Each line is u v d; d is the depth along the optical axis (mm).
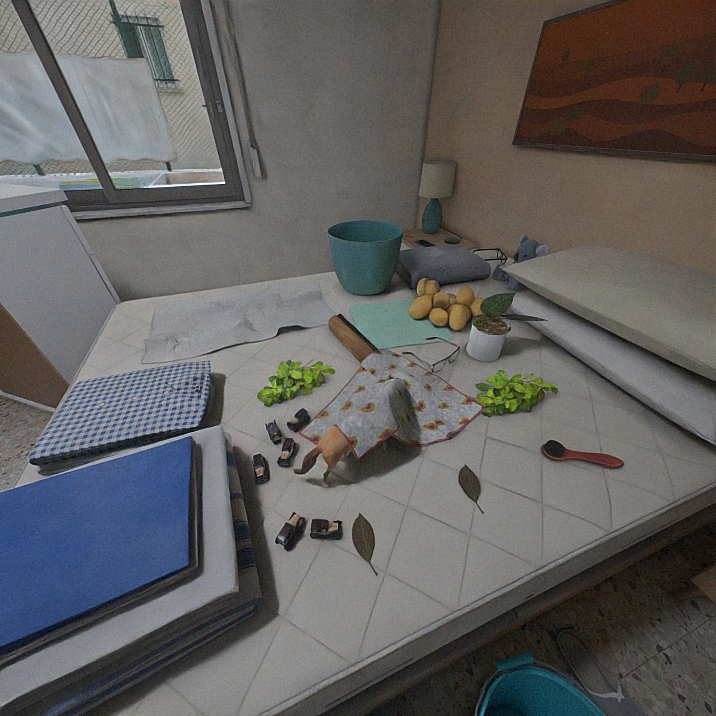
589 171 1217
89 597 362
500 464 653
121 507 442
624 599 934
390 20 1744
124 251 1943
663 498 603
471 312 1079
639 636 871
